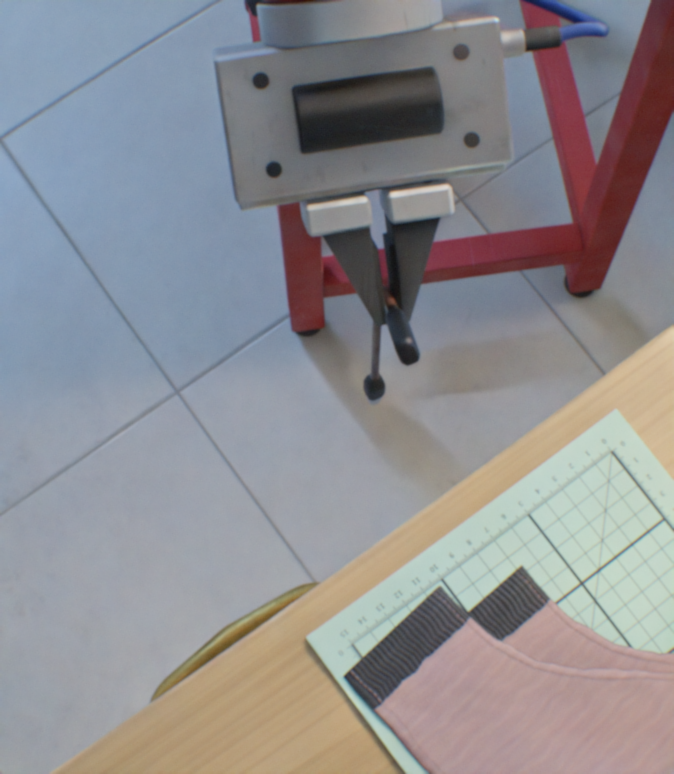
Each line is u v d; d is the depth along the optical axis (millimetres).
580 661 629
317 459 1578
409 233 547
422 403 1598
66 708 1489
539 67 1598
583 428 670
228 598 1528
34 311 1636
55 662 1506
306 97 514
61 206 1679
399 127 519
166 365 1614
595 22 540
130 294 1642
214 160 1697
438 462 1576
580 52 1745
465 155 535
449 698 623
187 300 1639
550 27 536
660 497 656
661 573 644
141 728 626
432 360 1614
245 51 516
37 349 1621
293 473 1573
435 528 655
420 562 647
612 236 1478
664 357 681
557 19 1602
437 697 624
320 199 544
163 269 1652
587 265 1544
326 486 1568
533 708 620
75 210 1677
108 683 1498
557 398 1599
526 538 650
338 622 638
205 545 1547
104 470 1575
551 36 534
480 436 1585
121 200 1681
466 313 1632
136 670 1503
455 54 520
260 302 1638
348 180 533
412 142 531
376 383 705
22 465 1577
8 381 1609
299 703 629
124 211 1676
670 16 1076
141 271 1651
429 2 511
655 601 640
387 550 652
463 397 1600
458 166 536
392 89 515
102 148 1704
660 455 665
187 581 1535
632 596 641
